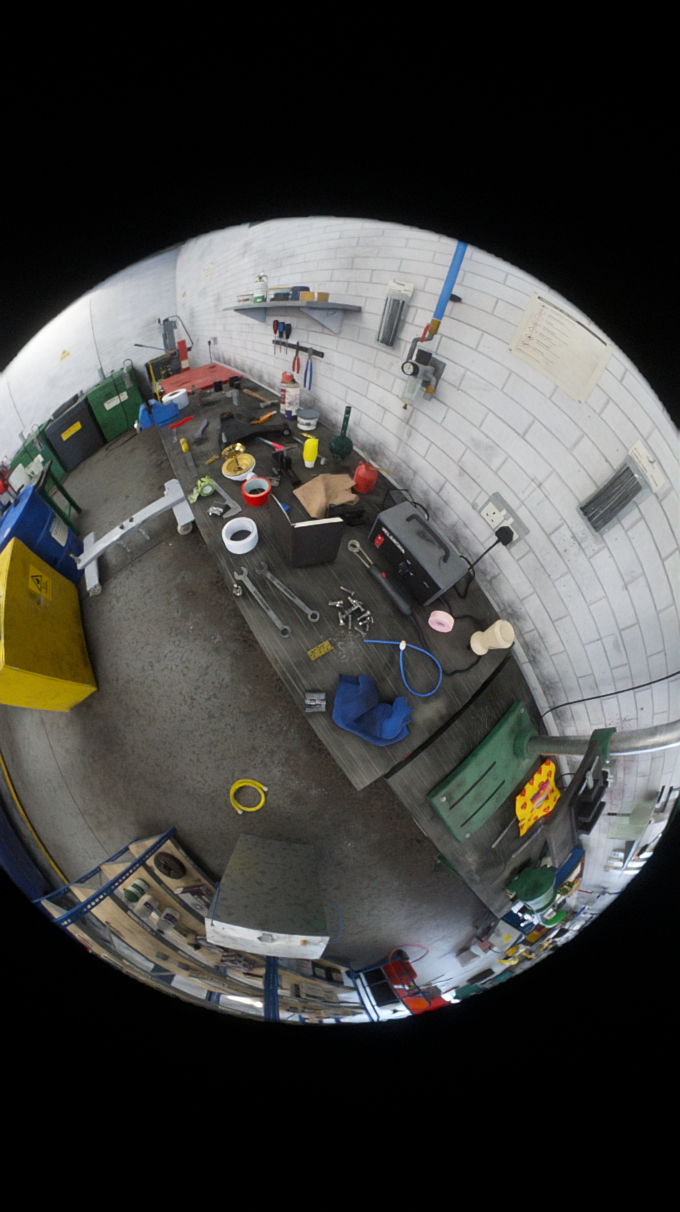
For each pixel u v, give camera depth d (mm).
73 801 914
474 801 540
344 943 762
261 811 1199
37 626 787
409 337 368
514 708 650
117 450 2030
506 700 689
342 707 559
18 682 565
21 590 681
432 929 793
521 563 589
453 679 653
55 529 1062
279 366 895
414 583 672
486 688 696
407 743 589
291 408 877
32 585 801
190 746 1274
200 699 1371
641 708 241
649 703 208
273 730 1367
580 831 160
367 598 700
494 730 637
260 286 312
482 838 524
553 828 190
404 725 581
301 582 694
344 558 731
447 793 549
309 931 391
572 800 203
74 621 1225
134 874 528
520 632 703
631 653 287
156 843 806
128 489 1813
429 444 638
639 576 222
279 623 647
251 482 745
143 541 1649
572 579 440
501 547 632
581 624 454
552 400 217
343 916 915
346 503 798
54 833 658
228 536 701
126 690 1313
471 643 629
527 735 567
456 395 433
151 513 1506
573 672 523
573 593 452
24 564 730
